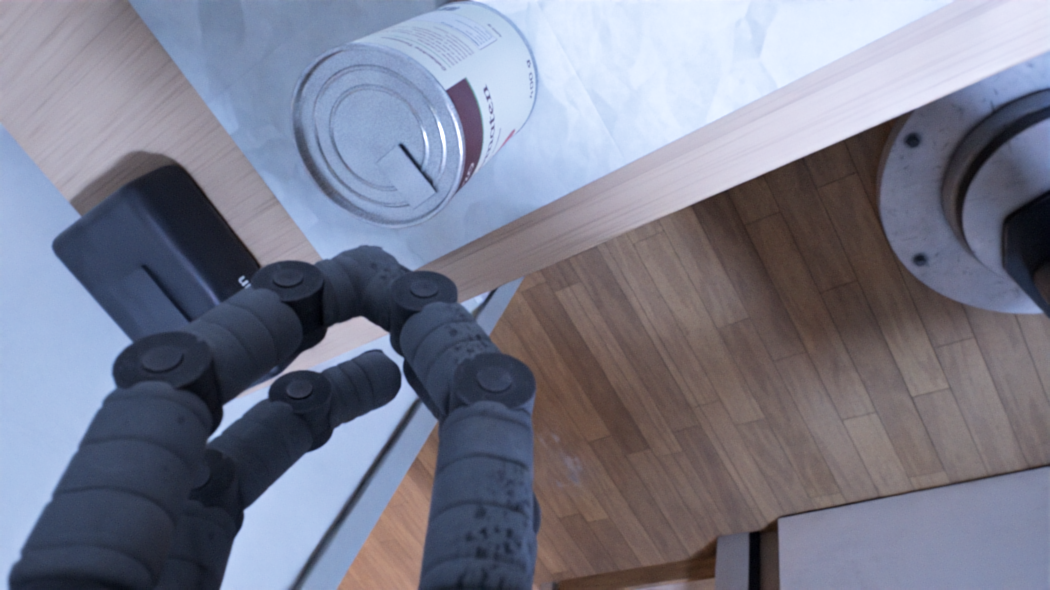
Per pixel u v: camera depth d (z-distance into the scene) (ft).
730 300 4.535
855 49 1.004
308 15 1.217
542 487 5.909
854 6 0.978
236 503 0.529
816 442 4.894
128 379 0.425
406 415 2.434
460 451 0.416
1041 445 4.424
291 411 0.578
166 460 0.392
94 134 1.494
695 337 4.749
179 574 0.455
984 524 4.360
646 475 5.504
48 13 1.373
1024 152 3.226
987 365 4.263
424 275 0.551
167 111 1.409
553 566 6.384
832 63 1.023
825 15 0.993
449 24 0.981
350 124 0.900
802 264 4.276
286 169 1.393
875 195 3.952
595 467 5.618
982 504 4.480
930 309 4.189
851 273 4.217
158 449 0.392
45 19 1.382
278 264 0.539
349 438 2.183
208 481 0.513
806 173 3.999
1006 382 4.283
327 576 1.894
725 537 5.563
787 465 5.064
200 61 1.325
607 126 1.163
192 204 1.436
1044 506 4.249
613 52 1.101
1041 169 3.241
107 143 1.496
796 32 1.014
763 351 4.654
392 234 1.399
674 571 5.807
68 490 0.364
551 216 1.279
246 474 0.534
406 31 0.909
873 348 4.419
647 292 4.681
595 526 5.961
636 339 4.894
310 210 1.427
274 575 1.813
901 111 1.029
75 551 0.334
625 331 4.887
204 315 0.484
